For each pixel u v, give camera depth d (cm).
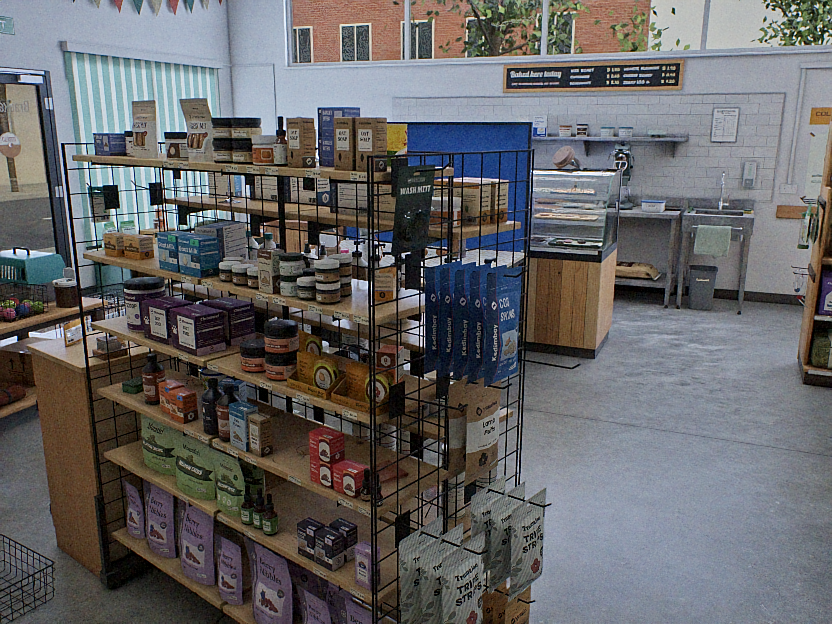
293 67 880.3
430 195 164.4
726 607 269.5
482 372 161.0
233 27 903.2
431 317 162.8
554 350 565.8
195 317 214.7
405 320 223.2
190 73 850.0
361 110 861.6
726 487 358.8
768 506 341.2
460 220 182.6
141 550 262.7
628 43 1157.9
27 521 325.5
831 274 492.6
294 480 196.0
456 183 198.7
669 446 404.2
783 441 411.7
